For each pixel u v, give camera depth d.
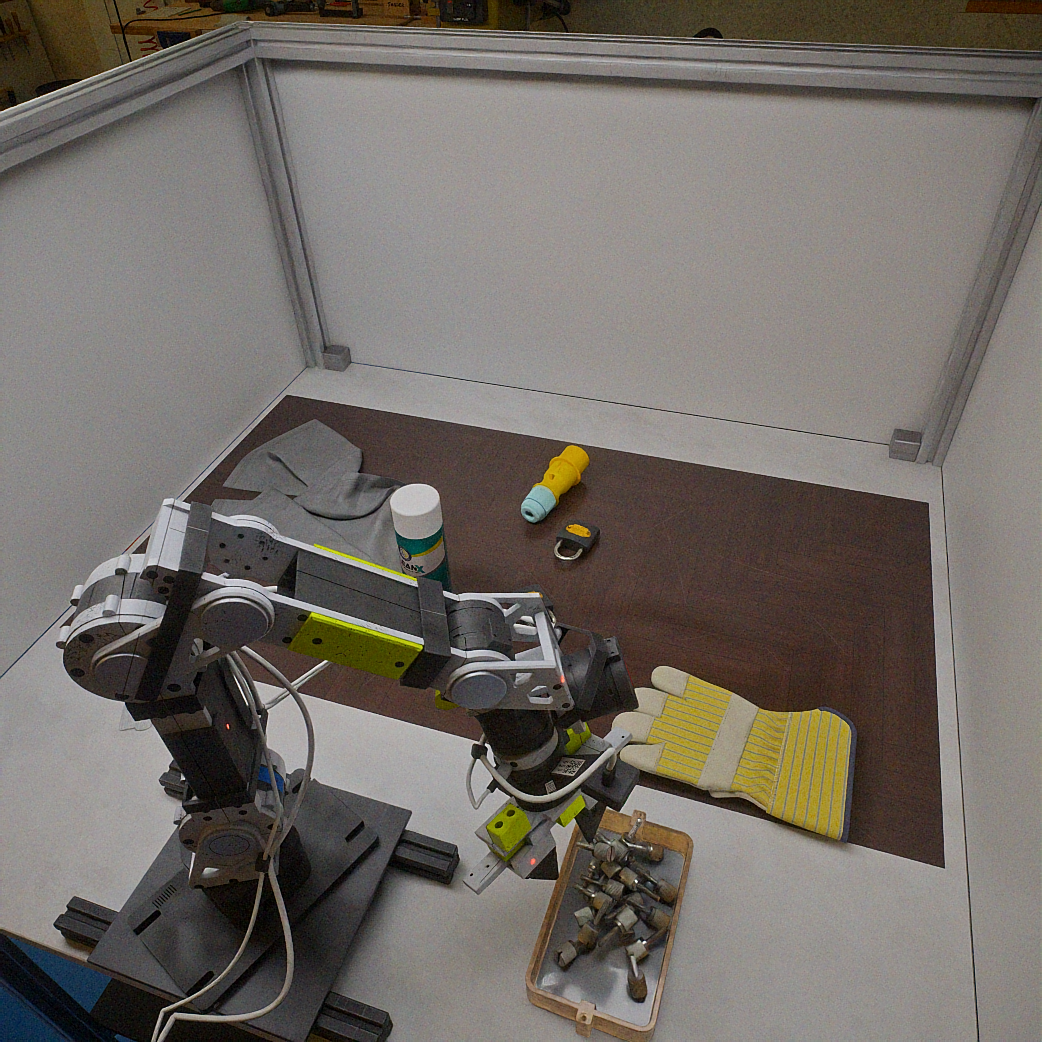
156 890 0.816
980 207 1.109
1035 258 1.028
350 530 1.254
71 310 1.067
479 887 0.695
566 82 1.173
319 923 0.787
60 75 5.128
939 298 1.201
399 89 1.255
